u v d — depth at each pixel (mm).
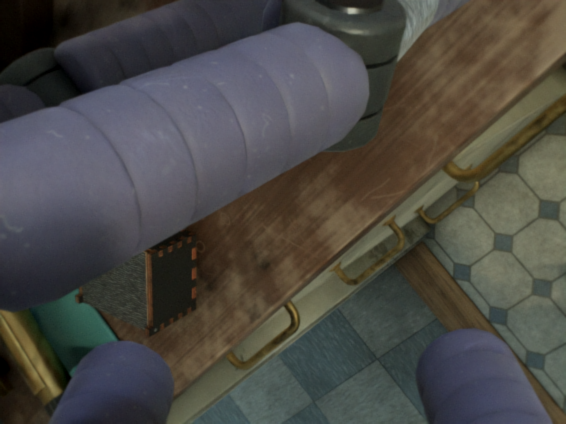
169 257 390
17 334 486
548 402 1235
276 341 605
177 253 395
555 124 1090
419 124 305
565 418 1226
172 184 54
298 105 63
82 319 492
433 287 1299
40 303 51
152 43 118
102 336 485
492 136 740
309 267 365
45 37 393
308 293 955
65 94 112
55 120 50
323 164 341
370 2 73
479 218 1209
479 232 1217
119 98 54
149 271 382
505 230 1189
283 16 73
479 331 91
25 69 111
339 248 351
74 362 515
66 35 419
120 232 51
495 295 1236
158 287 389
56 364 487
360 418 1505
